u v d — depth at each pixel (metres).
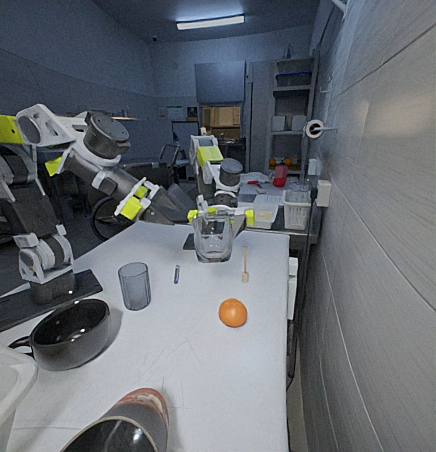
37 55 3.711
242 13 4.519
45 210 0.580
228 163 0.611
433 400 0.294
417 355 0.304
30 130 0.414
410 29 0.453
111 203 2.815
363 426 0.480
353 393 0.511
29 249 0.570
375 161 0.466
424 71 0.365
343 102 0.841
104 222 3.430
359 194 0.545
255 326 0.544
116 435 0.357
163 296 0.642
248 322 0.555
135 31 5.376
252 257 0.824
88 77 4.390
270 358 0.470
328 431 0.743
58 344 0.418
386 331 0.368
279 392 0.416
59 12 4.067
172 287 0.677
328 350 0.727
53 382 0.451
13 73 3.470
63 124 0.400
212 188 0.859
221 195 0.630
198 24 4.737
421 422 0.321
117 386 0.430
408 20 0.474
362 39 0.743
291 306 0.847
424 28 0.410
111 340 0.515
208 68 5.766
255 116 3.178
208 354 0.479
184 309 0.596
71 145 0.406
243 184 2.081
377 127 0.479
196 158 0.844
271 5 4.348
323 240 0.970
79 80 4.242
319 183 0.930
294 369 1.311
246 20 4.765
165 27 5.078
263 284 0.685
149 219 0.440
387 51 0.518
